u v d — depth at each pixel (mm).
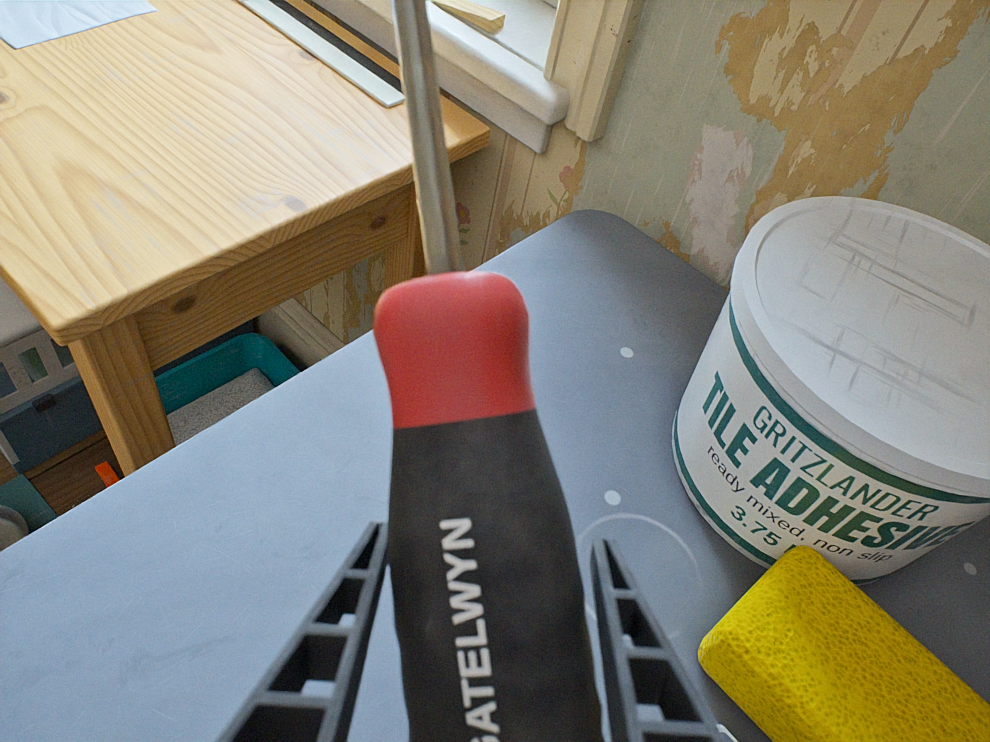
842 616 401
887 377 375
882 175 534
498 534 115
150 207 590
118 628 386
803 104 548
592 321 588
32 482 1239
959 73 470
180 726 362
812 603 404
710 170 630
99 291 527
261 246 601
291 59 762
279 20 797
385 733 375
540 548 116
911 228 466
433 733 117
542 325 576
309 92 728
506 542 115
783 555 433
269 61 753
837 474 380
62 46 712
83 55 708
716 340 448
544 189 777
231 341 1366
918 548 420
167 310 625
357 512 451
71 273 534
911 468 347
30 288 519
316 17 825
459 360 118
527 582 115
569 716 115
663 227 694
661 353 578
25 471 1249
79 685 366
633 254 650
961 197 505
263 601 407
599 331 582
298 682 107
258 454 465
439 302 119
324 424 487
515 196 813
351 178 654
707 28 570
